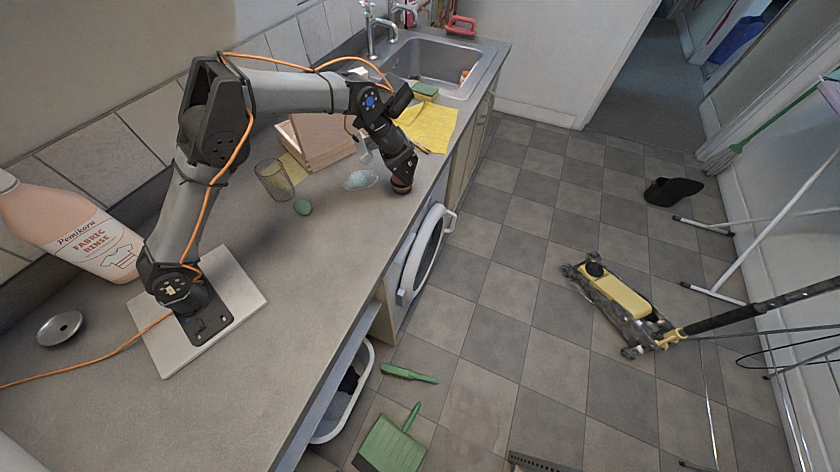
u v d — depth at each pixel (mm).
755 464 1162
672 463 1157
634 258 1724
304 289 595
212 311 541
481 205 1943
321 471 969
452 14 2154
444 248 1734
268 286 597
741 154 2028
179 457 433
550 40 2063
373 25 1094
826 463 1075
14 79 453
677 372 1357
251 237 668
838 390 1016
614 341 1435
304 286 599
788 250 1492
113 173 602
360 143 622
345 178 788
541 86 2321
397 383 1303
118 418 459
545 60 2171
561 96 2318
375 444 1168
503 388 1301
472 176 2107
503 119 2541
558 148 2320
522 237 1795
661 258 1728
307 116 637
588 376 1338
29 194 429
